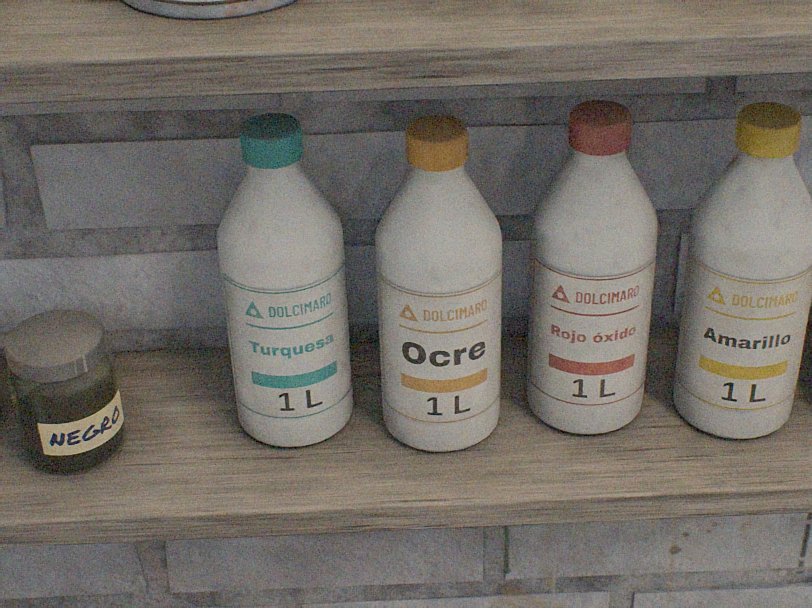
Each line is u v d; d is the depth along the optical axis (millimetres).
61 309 932
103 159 963
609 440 949
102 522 899
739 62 710
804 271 874
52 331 910
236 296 886
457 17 731
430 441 932
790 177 855
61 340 901
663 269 1038
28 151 963
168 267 1016
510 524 913
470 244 856
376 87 711
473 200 861
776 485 906
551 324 908
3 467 942
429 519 908
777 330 889
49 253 1010
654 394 991
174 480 926
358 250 1015
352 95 943
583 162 862
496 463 932
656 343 1043
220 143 960
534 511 907
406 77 709
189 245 1010
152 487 921
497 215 1005
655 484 910
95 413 910
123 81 704
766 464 924
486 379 916
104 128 955
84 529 902
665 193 996
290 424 933
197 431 969
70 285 1022
